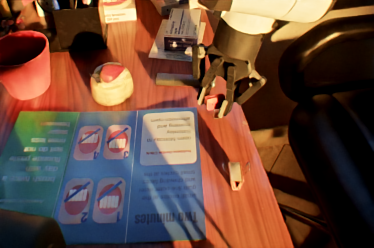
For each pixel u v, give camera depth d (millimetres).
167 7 951
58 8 799
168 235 512
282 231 516
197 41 835
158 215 535
